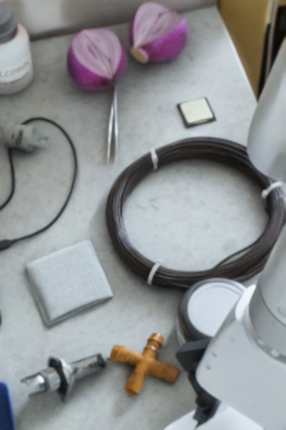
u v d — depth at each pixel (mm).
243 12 1257
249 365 732
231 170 1094
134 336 985
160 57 1147
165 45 1135
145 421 936
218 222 1057
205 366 768
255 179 1070
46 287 1009
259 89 2130
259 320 687
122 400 948
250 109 1140
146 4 1154
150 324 992
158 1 1225
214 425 822
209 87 1160
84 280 1013
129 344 980
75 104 1150
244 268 1008
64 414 941
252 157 689
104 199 1076
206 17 1222
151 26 1154
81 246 1036
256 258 1012
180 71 1174
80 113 1143
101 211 1068
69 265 1023
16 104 1152
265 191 1055
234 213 1062
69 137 1120
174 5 1237
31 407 946
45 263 1025
